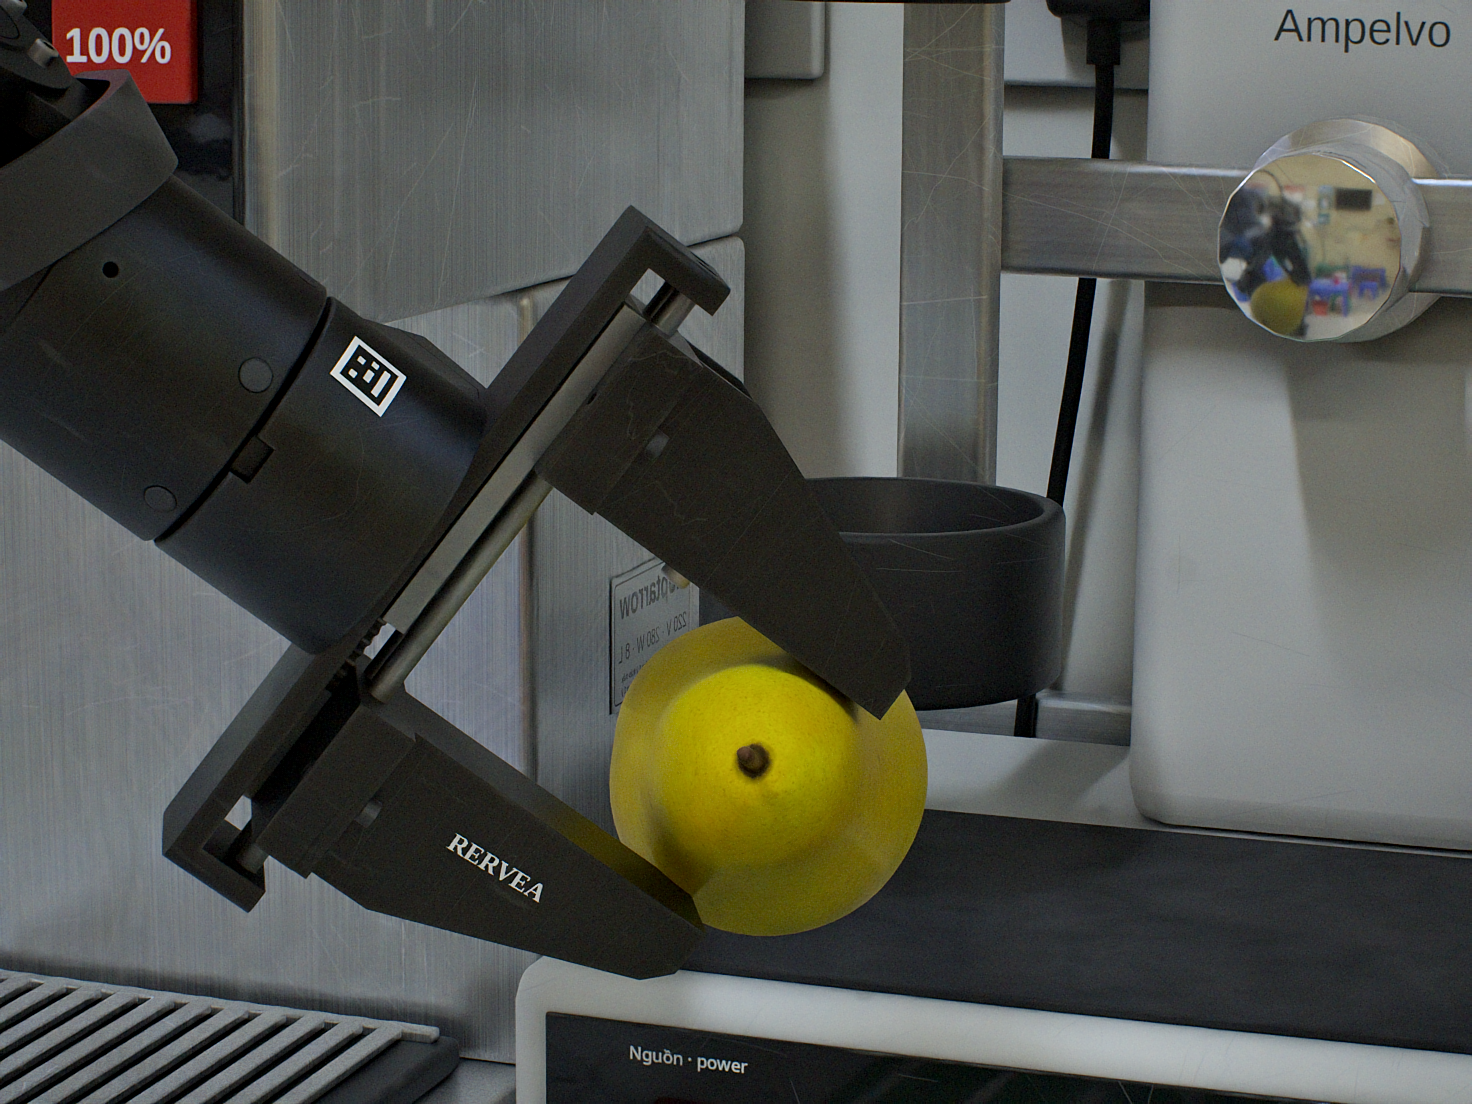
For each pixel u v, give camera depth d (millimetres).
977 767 1033
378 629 649
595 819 981
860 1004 807
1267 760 943
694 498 632
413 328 921
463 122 855
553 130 914
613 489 629
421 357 695
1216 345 928
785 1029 809
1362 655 929
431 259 842
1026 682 845
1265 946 840
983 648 833
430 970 953
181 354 594
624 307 621
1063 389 1079
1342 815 939
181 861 634
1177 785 953
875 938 846
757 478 633
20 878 991
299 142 766
